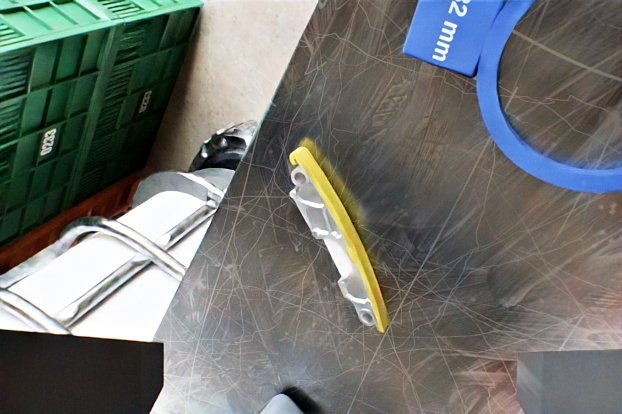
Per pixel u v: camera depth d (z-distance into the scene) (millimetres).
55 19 1001
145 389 118
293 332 366
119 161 1439
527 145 258
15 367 79
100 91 1155
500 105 254
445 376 333
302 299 352
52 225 1355
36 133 1059
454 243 294
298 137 305
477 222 285
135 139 1448
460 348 320
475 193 279
